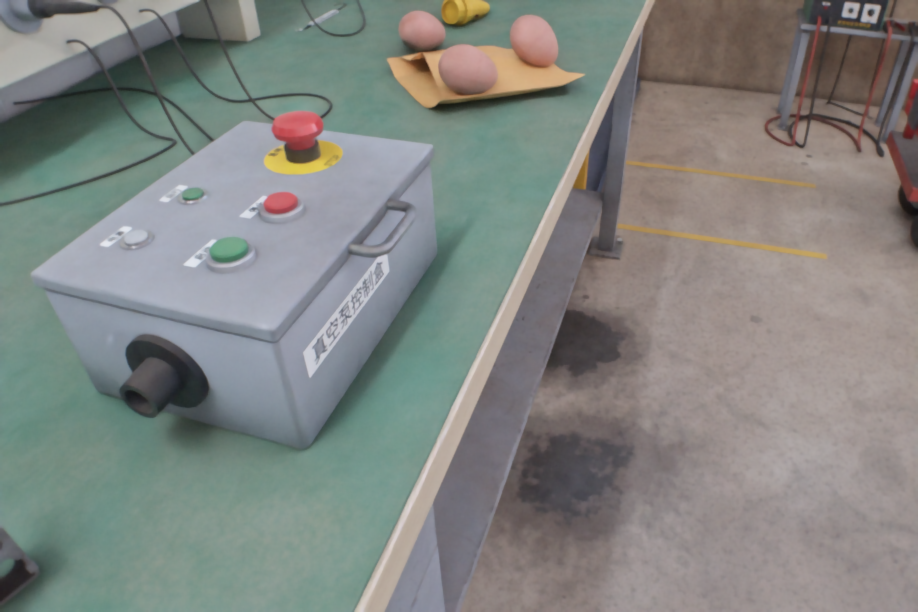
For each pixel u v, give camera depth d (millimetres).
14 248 626
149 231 434
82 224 657
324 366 426
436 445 431
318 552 369
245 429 431
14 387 474
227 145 542
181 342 394
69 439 435
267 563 364
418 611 611
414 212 457
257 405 409
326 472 412
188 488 404
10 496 398
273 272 398
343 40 1115
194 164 515
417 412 450
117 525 383
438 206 671
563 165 736
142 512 390
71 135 837
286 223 442
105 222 449
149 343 395
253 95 924
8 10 682
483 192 692
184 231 437
